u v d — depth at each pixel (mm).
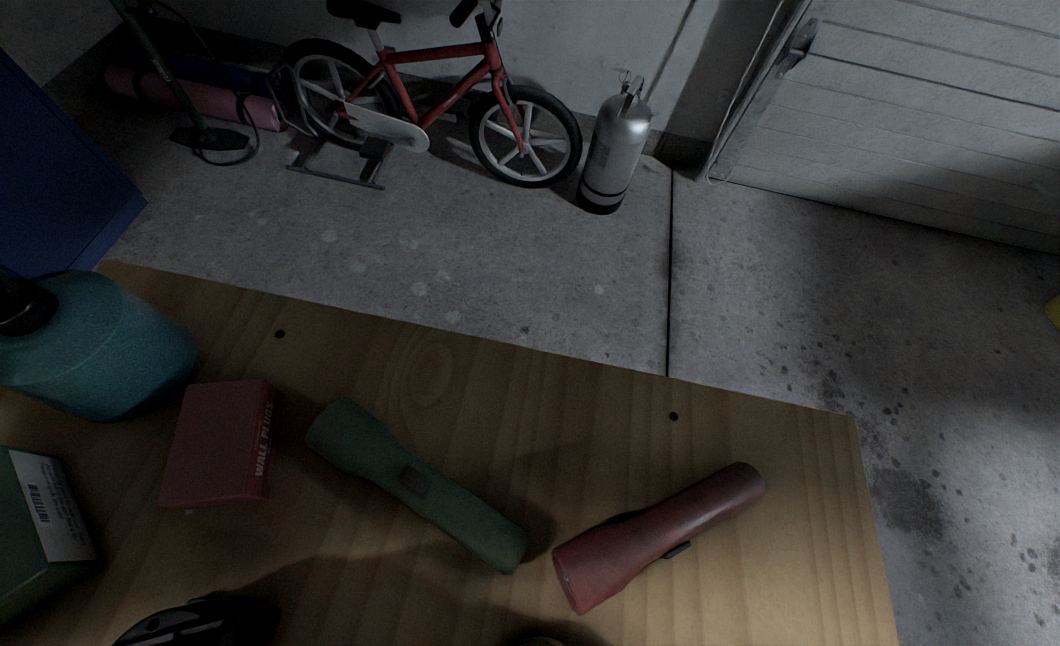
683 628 295
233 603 251
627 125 1284
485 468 329
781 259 1632
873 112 1444
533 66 1567
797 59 1340
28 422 305
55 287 256
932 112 1413
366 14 1159
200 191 1449
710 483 317
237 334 354
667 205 1694
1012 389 1478
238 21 1612
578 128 1376
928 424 1372
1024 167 1518
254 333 357
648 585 305
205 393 295
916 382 1442
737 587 311
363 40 1593
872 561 331
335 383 345
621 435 354
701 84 1519
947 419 1389
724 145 1644
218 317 359
